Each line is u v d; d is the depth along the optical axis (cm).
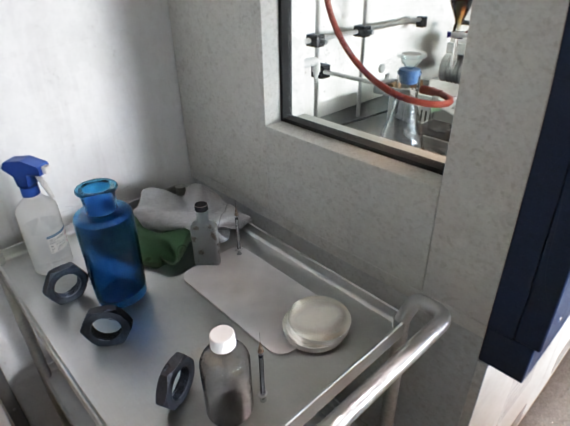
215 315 75.2
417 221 70.7
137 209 95.6
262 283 81.5
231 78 91.9
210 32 91.6
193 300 78.4
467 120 59.1
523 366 66.1
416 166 72.2
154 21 98.5
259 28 80.9
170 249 87.6
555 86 50.0
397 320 70.9
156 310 76.4
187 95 106.4
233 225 95.3
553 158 53.0
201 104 103.5
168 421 58.5
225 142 101.9
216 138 104.0
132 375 64.9
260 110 88.9
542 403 155.4
